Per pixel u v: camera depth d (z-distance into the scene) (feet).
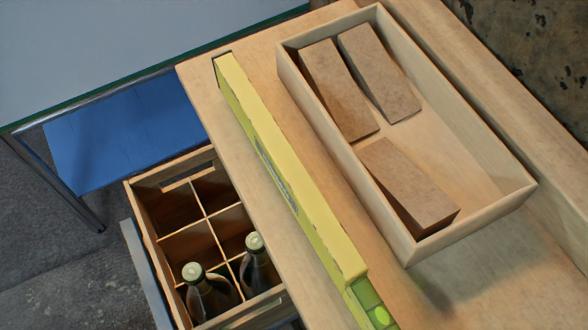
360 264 1.233
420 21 1.645
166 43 3.834
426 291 1.357
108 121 5.616
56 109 3.847
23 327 4.960
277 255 1.423
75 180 5.242
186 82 1.758
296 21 1.891
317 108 1.489
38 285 5.173
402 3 1.691
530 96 1.475
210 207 3.488
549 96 1.461
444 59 1.560
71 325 4.954
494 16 1.525
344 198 1.507
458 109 1.504
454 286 1.361
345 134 1.578
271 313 2.822
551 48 1.377
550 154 1.373
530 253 1.401
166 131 5.519
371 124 1.596
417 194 1.389
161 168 2.892
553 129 1.414
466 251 1.410
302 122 1.654
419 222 1.321
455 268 1.387
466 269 1.384
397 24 1.642
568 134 1.404
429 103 1.647
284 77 1.685
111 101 5.759
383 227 1.394
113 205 5.919
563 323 1.303
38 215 5.886
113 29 3.488
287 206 1.500
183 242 3.068
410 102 1.631
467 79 1.516
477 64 1.544
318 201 1.325
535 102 1.464
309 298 1.358
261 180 1.548
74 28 3.327
